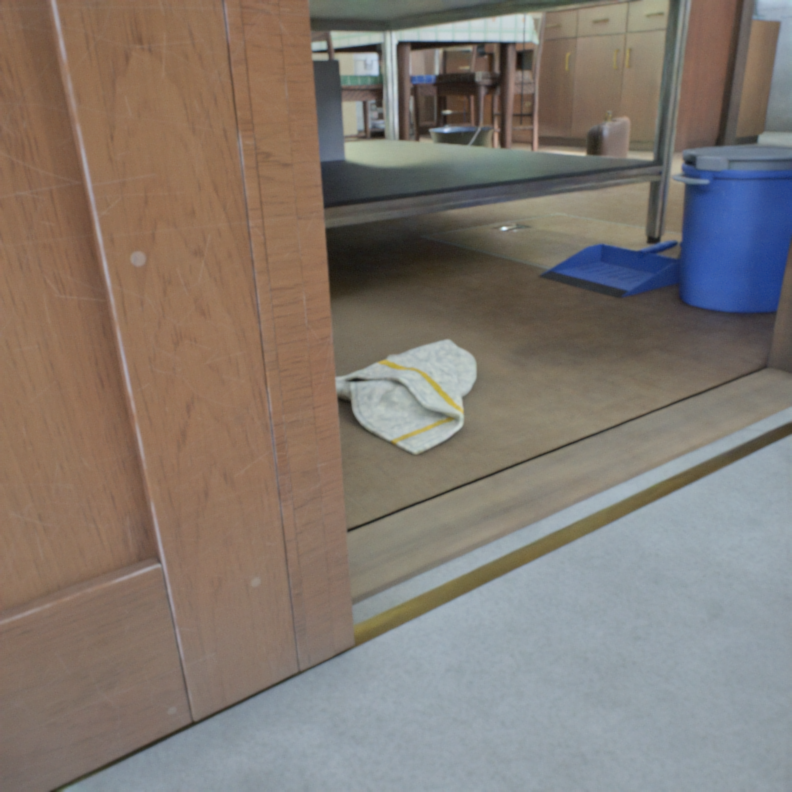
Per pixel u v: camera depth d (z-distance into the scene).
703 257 1.448
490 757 0.517
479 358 1.263
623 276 1.737
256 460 0.501
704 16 4.248
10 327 0.399
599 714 0.549
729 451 0.920
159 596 0.494
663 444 0.938
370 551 0.742
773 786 0.489
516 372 1.197
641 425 0.991
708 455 0.916
